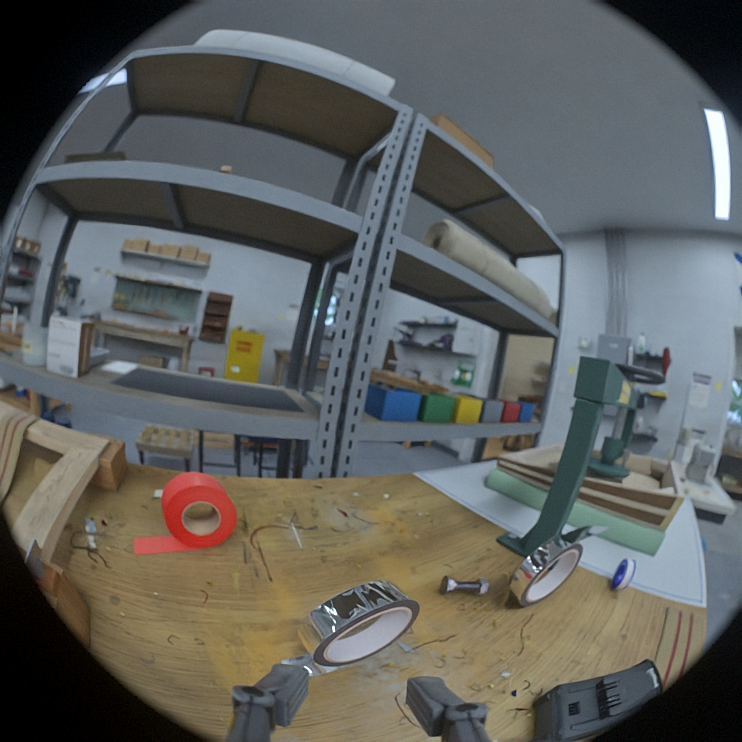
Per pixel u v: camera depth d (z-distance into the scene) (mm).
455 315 3953
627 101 557
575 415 321
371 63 935
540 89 862
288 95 462
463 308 1182
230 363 3883
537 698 68
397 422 678
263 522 317
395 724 60
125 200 336
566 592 227
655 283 1692
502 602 227
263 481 435
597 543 338
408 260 738
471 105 1231
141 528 182
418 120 555
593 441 306
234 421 441
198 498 216
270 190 410
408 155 560
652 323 1736
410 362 4648
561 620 175
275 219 557
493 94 1061
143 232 2862
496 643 159
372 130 648
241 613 149
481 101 1163
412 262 748
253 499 367
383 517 419
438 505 495
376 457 3054
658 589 155
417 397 710
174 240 3297
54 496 72
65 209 200
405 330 4768
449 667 131
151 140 1219
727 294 970
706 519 515
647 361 1768
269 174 2435
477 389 3435
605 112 771
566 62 534
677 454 1358
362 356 575
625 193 1444
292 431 510
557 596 222
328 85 438
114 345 2881
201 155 1818
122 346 2994
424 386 3561
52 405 885
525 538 350
